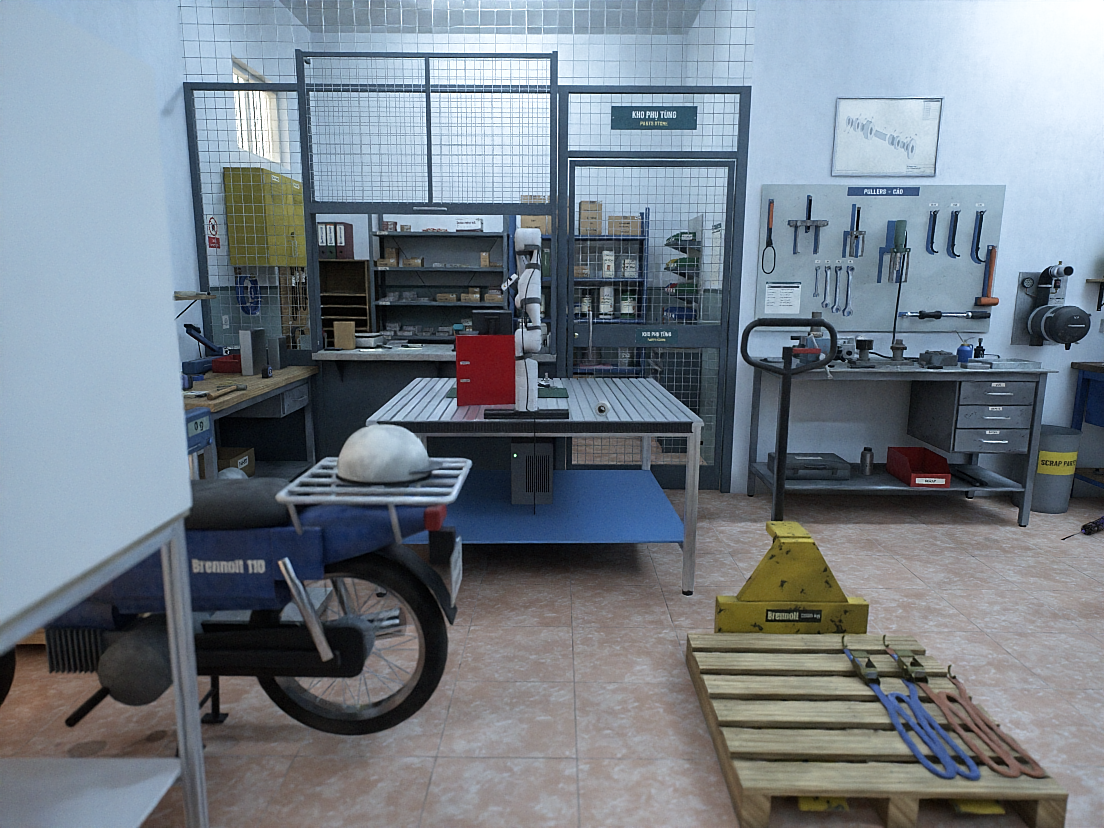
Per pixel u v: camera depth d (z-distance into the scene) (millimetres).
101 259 1302
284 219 5137
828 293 4444
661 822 1848
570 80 6511
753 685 2260
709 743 2162
